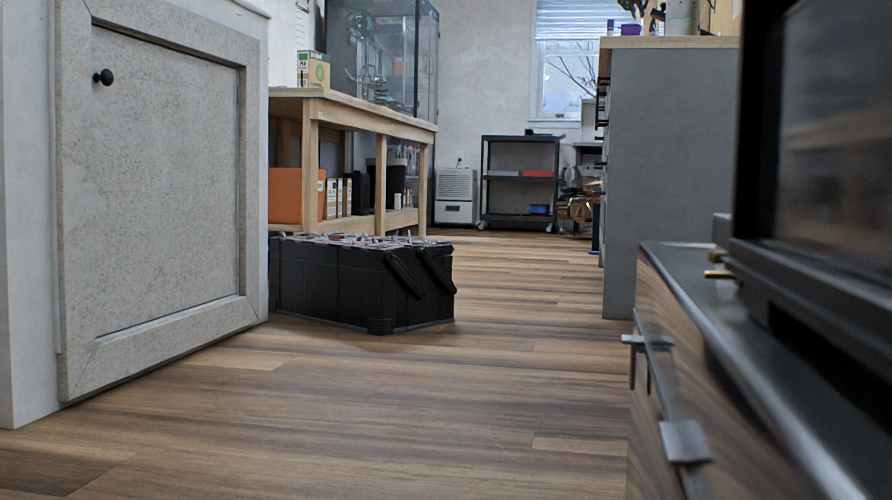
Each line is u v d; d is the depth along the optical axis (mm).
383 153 4305
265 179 2267
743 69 357
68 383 1384
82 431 1284
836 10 246
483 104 6766
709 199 2376
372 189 5156
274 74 4357
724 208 2370
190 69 1816
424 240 2388
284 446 1246
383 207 4351
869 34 215
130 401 1463
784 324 304
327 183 3747
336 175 5498
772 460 202
